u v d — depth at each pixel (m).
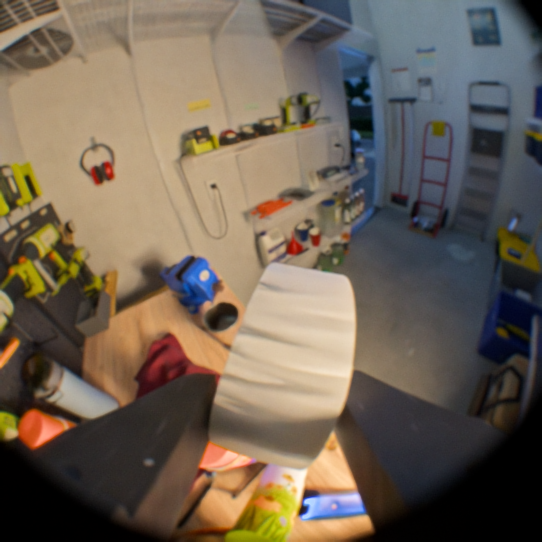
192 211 1.054
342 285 0.084
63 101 0.545
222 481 0.156
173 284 0.603
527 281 0.632
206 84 0.886
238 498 0.125
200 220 1.095
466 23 0.712
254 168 1.195
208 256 1.187
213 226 1.151
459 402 0.448
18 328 0.225
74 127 0.613
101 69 0.593
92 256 0.799
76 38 0.385
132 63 0.652
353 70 4.724
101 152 0.718
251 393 0.050
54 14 0.224
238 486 0.147
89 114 0.635
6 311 0.178
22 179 0.404
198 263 0.579
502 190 1.104
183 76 0.811
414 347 0.879
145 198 0.894
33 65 0.362
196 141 0.794
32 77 0.415
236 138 0.835
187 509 0.098
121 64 0.635
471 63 0.905
